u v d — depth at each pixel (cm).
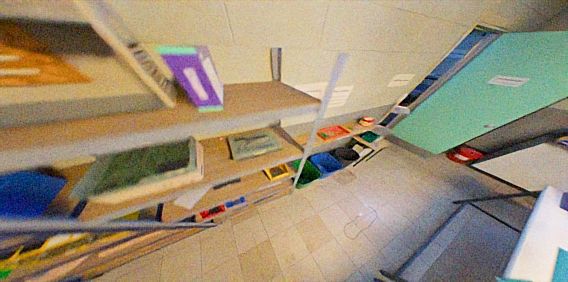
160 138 26.8
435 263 112.3
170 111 31.4
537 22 133.2
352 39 63.3
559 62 109.0
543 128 168.3
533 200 164.7
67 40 26.5
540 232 75.3
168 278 99.7
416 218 142.0
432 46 93.6
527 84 123.8
